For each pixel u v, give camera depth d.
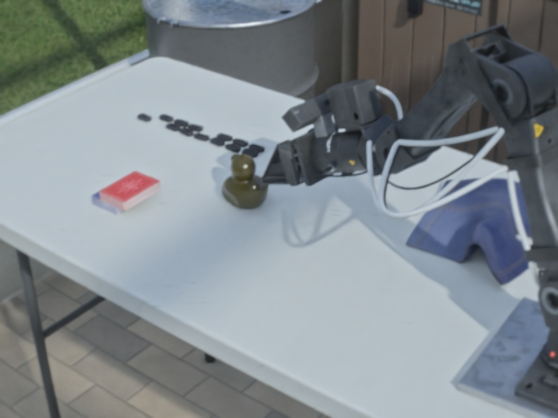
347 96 1.358
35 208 1.598
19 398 2.259
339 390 1.205
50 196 1.631
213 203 1.603
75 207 1.599
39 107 2.515
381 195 1.202
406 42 2.895
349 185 1.647
